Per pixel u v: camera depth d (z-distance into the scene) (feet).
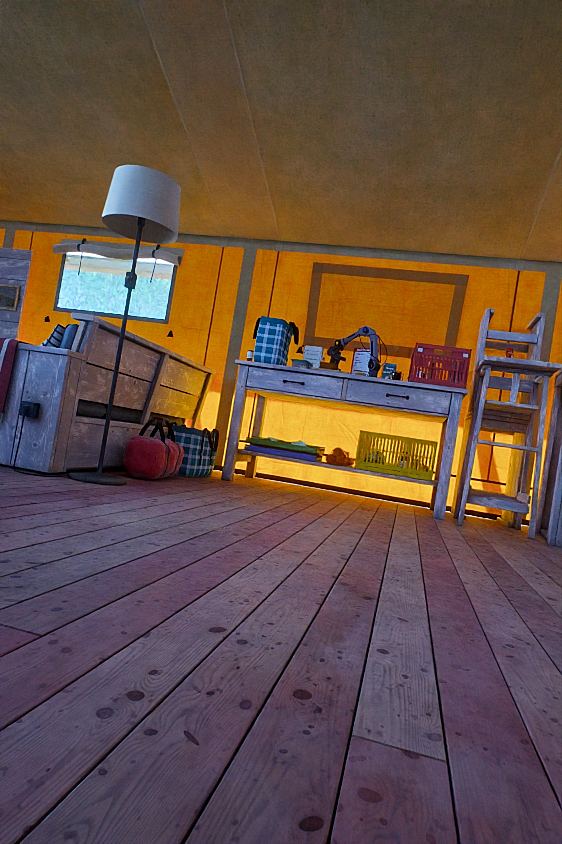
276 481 14.945
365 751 2.164
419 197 12.837
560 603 5.405
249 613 3.621
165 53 10.936
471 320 14.188
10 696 2.156
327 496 12.916
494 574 6.387
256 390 12.909
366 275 14.817
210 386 15.648
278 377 12.749
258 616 3.573
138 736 2.020
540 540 10.799
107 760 1.852
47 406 8.814
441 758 2.204
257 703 2.414
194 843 1.549
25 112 13.033
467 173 11.875
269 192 13.807
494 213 12.788
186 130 12.593
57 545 4.550
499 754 2.307
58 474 9.098
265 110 11.606
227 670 2.695
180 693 2.391
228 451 12.907
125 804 1.659
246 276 15.601
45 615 3.021
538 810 1.960
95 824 1.559
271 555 5.487
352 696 2.635
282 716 2.337
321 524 8.198
